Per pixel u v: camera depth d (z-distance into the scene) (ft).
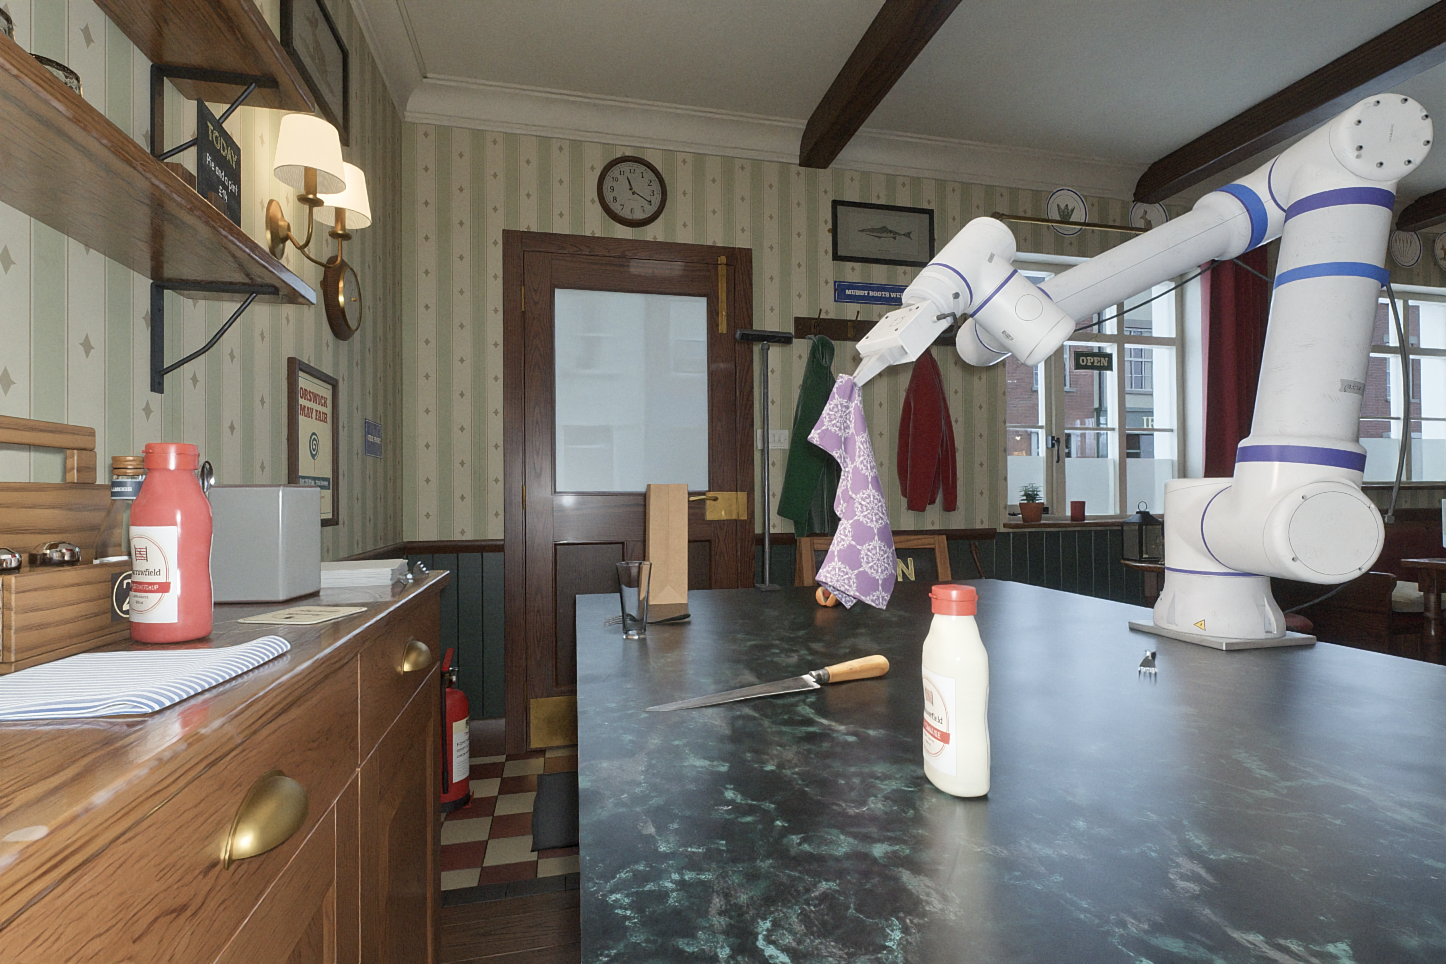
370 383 7.190
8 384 2.492
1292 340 3.449
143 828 1.143
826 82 8.644
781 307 9.809
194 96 3.644
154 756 1.119
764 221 9.766
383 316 7.731
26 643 1.697
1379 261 3.331
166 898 1.208
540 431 8.959
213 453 3.950
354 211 5.070
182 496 2.006
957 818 1.822
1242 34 7.802
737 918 1.400
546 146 9.080
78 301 2.855
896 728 2.524
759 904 1.447
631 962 1.271
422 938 3.379
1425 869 1.559
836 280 10.010
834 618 4.767
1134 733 2.451
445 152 8.788
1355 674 3.208
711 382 9.487
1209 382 11.166
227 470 4.114
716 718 2.655
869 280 10.131
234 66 3.394
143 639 1.977
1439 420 13.358
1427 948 1.291
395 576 3.455
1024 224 10.753
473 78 8.499
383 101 7.790
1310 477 3.302
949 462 10.002
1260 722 2.556
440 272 8.756
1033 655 3.636
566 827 6.842
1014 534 10.644
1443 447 13.425
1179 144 10.266
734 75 8.484
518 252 8.923
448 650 7.682
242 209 4.329
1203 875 1.542
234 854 1.435
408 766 3.166
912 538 7.867
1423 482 13.137
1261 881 1.517
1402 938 1.320
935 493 9.940
